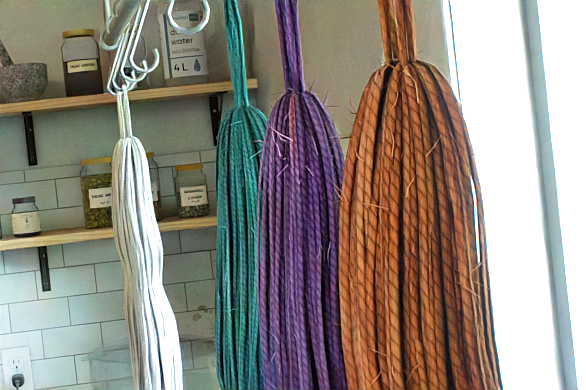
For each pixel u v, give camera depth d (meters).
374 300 0.301
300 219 0.426
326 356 0.429
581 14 1.465
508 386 1.494
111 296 2.861
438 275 0.293
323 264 0.428
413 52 0.308
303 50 2.329
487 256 0.307
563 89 1.462
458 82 1.491
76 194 2.852
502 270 1.493
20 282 2.836
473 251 0.296
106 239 2.860
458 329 0.293
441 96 0.300
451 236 0.293
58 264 2.847
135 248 1.310
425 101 0.299
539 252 1.499
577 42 1.464
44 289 2.838
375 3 1.811
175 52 2.733
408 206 0.295
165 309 1.317
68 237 2.650
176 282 2.879
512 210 1.495
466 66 1.489
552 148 1.462
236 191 0.550
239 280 0.549
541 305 1.499
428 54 1.593
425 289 0.293
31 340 2.839
